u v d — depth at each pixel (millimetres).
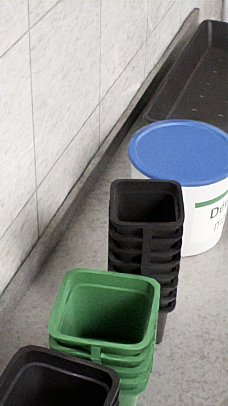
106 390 611
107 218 1004
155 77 1240
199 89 1256
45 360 628
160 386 793
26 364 630
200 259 946
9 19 714
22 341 838
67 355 622
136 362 660
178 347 836
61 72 875
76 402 640
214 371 809
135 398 712
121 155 1114
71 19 864
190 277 922
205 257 949
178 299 893
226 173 883
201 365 816
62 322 692
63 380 631
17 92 772
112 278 720
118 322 746
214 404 775
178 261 753
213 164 900
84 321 751
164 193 775
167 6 1258
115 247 743
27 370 630
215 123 1178
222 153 918
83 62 937
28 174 852
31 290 900
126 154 1116
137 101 1173
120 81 1103
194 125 962
